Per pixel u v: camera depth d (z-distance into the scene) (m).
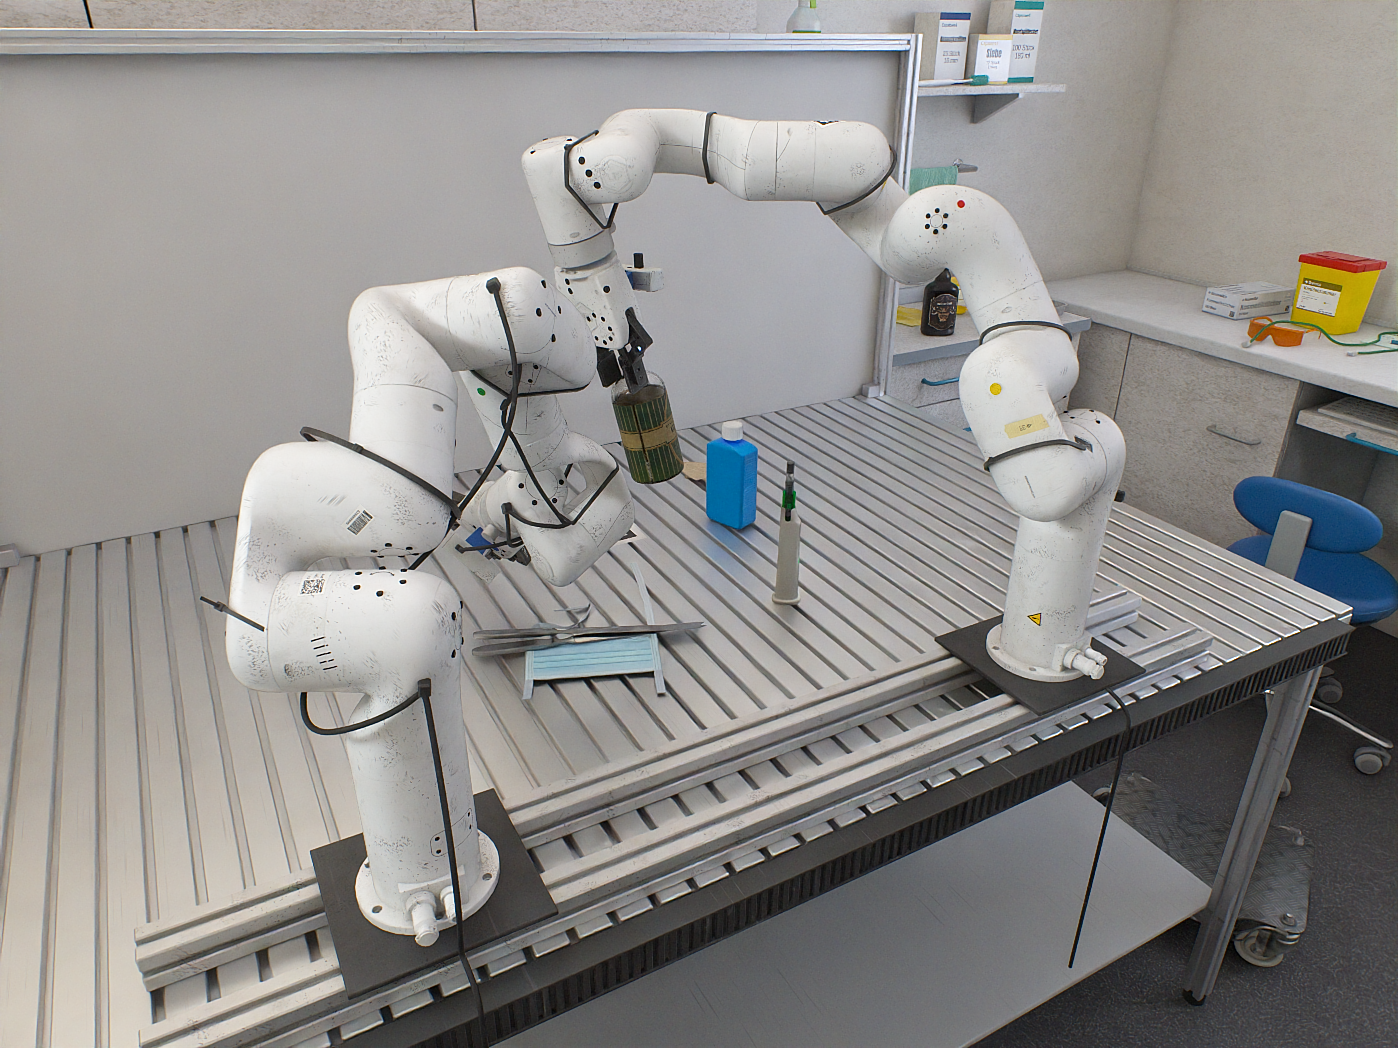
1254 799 1.586
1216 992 1.808
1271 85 2.845
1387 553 2.851
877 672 1.195
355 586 0.740
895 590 1.452
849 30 2.492
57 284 1.417
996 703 1.141
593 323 1.203
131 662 1.279
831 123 1.067
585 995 0.881
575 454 1.087
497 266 1.719
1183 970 1.850
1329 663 2.761
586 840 0.999
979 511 1.706
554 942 0.887
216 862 0.970
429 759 0.784
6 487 1.486
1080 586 1.131
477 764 1.104
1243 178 2.973
